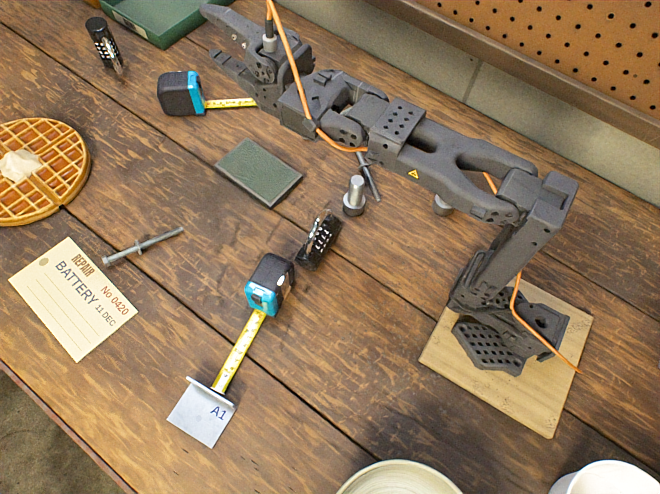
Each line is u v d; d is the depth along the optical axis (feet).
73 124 2.209
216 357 1.713
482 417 1.656
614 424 1.663
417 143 1.224
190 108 2.212
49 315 1.752
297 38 1.222
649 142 1.862
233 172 2.054
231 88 2.365
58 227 1.941
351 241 1.971
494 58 2.018
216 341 1.741
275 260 1.703
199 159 2.169
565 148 2.229
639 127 1.843
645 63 1.688
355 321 1.805
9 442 4.169
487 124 2.328
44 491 4.001
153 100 2.302
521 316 1.545
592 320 1.803
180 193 2.051
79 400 1.621
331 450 1.580
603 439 1.639
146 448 1.558
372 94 1.219
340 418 1.633
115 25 2.552
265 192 2.011
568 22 1.750
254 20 2.627
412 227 2.018
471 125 2.320
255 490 1.509
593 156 2.166
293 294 1.847
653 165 2.014
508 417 1.656
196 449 1.563
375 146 1.152
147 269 1.870
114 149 2.150
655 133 1.821
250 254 1.923
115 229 1.951
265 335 1.763
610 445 1.630
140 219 1.979
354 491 1.442
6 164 1.944
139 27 2.438
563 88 1.921
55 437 4.205
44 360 1.680
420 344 1.773
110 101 2.289
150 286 1.834
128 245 1.918
